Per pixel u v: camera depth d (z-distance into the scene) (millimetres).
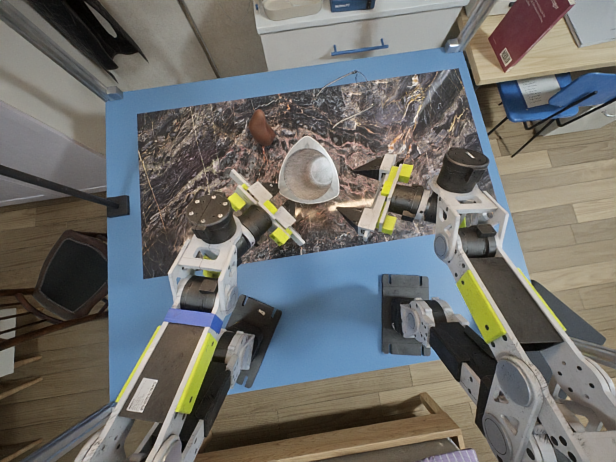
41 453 429
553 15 720
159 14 1113
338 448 1080
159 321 630
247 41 1305
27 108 879
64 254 1079
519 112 1205
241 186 431
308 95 733
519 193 1603
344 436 1149
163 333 298
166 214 675
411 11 849
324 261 653
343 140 708
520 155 1646
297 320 628
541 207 1586
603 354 474
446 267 649
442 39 995
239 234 360
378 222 426
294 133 713
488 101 1714
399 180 459
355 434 1151
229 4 1117
